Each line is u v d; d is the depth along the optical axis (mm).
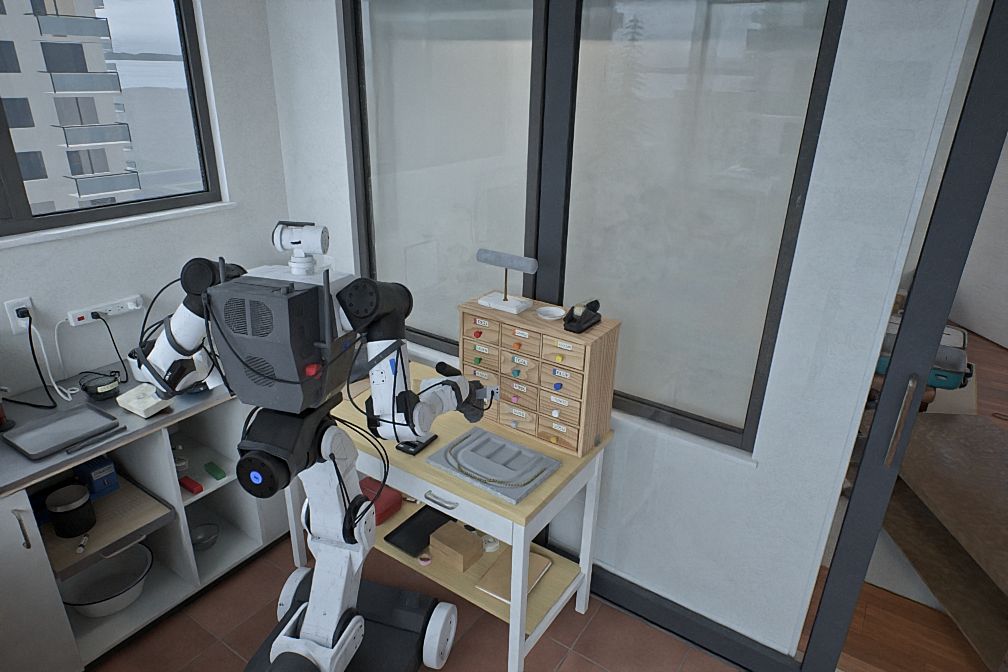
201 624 2235
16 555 1728
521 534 1710
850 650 2198
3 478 1679
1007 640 2053
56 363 2191
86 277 2204
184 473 2322
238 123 2533
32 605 1795
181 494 2210
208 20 2339
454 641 2193
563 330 1821
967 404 3879
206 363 1790
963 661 2167
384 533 2385
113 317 2312
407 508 2523
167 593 2247
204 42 2357
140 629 2171
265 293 1329
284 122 2660
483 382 2033
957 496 2292
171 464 2073
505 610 2061
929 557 2399
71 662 1931
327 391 1498
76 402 2057
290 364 1362
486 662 2118
